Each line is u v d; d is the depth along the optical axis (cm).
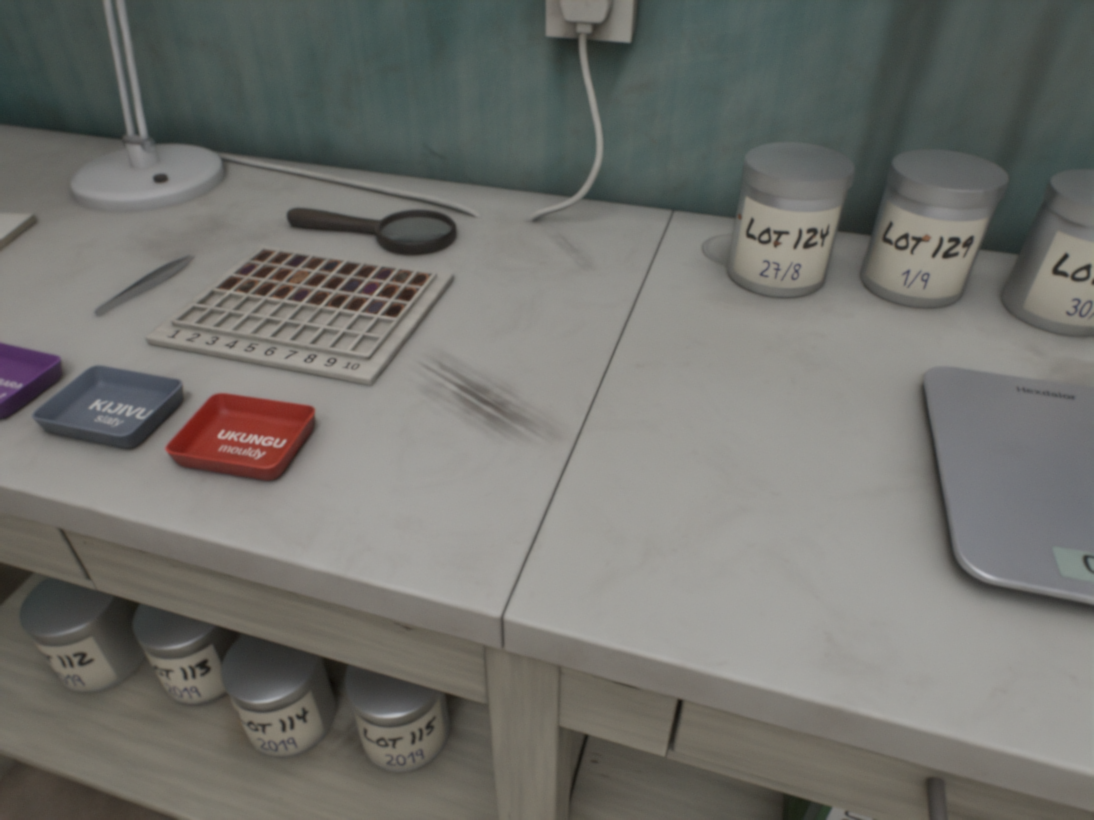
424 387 61.7
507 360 64.5
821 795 52.0
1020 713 40.0
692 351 65.5
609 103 82.7
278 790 100.7
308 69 90.8
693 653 42.8
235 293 70.6
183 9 90.9
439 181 93.7
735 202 85.1
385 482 53.3
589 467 54.4
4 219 83.5
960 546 46.4
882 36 71.5
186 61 95.0
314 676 99.2
